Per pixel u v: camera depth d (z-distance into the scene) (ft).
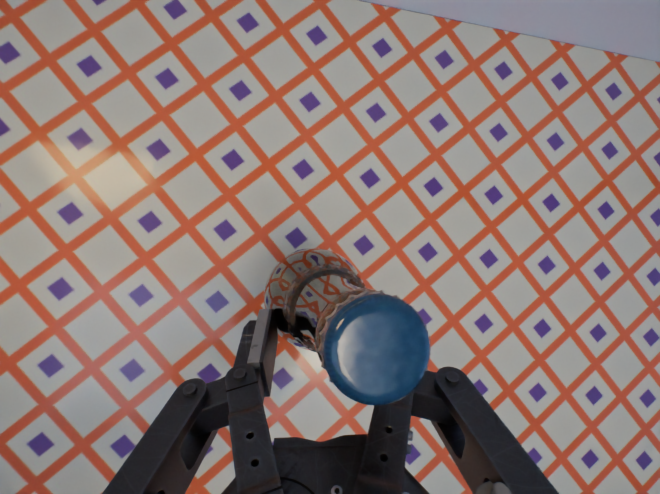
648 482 1.170
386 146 1.077
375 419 0.373
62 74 0.956
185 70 1.001
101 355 0.950
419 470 1.063
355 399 0.272
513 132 1.138
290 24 1.047
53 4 0.958
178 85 0.997
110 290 0.957
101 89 0.969
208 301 0.992
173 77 0.996
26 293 0.929
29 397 0.923
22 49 0.944
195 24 1.009
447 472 1.075
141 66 0.985
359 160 1.064
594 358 1.155
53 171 0.946
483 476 0.363
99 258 0.956
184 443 0.448
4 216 0.927
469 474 0.392
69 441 0.933
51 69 0.953
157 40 0.993
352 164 1.061
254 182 1.019
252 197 1.017
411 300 1.075
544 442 1.122
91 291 0.951
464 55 1.122
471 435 0.372
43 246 0.938
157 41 0.993
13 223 0.929
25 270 0.930
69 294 0.943
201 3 1.013
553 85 1.163
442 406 0.433
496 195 1.123
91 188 0.958
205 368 0.986
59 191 0.947
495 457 0.348
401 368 0.275
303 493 0.334
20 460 0.916
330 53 1.061
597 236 1.170
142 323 0.966
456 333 1.092
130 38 0.983
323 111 1.053
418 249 1.082
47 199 0.942
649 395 1.180
